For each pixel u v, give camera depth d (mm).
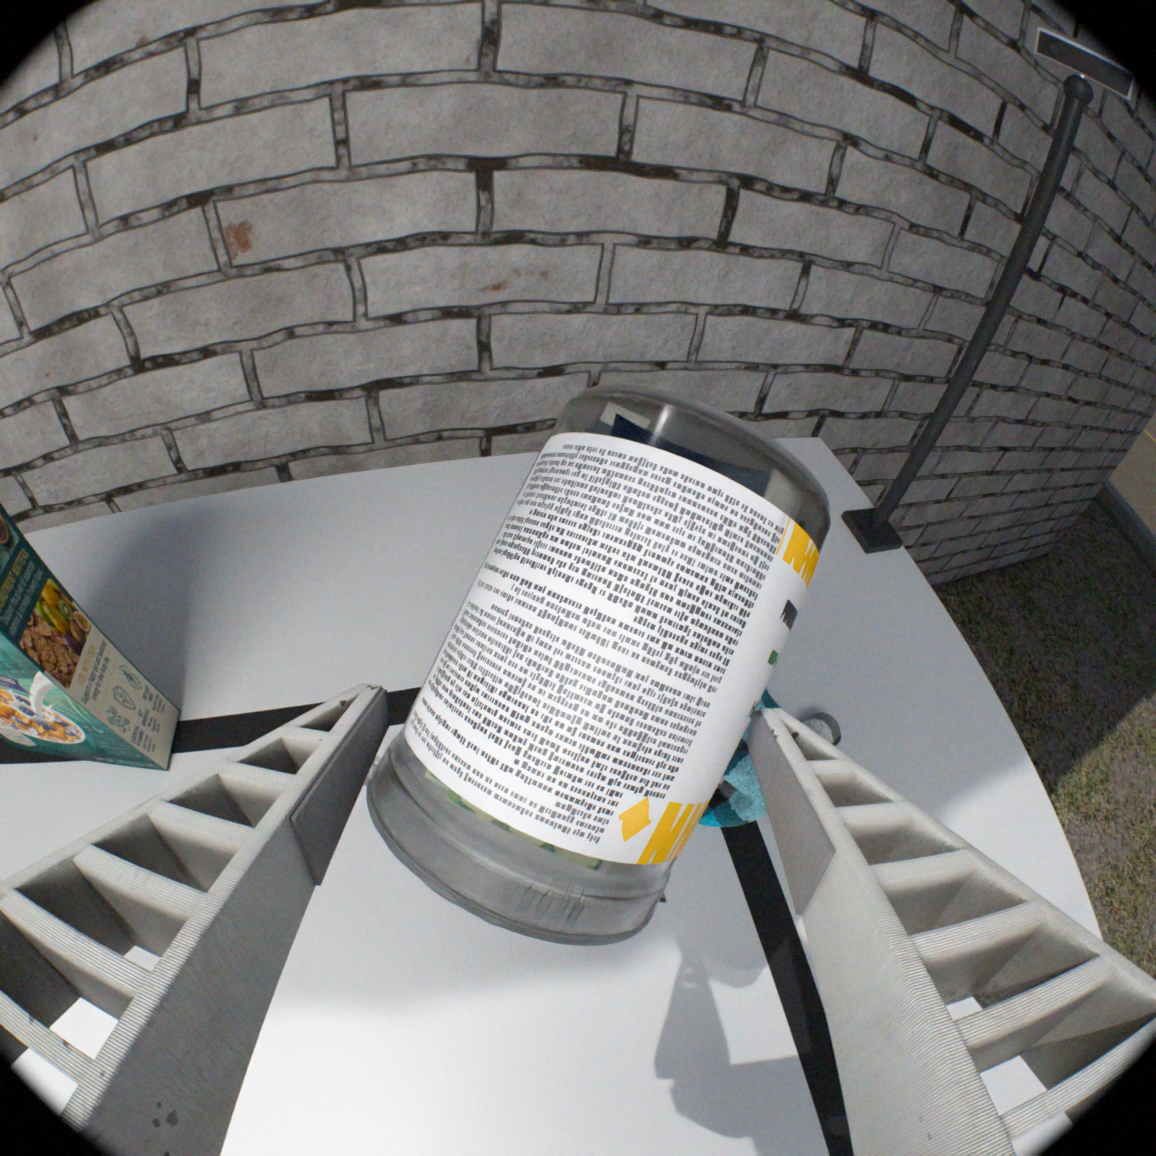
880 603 508
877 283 676
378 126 399
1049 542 1764
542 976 283
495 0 320
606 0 336
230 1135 169
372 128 399
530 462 596
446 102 398
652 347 700
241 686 390
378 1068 228
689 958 295
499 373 677
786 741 82
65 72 204
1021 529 1546
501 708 77
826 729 379
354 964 273
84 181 309
